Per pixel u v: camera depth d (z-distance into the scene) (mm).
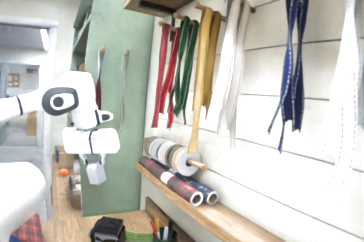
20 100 612
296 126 373
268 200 463
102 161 741
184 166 633
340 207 327
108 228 615
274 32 453
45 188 381
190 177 668
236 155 554
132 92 1049
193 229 739
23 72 7533
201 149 679
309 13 378
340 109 267
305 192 389
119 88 1014
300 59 353
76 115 659
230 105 499
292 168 417
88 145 716
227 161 581
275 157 454
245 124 530
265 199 470
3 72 4609
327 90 357
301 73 360
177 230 790
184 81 670
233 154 563
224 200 584
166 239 677
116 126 1033
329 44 349
